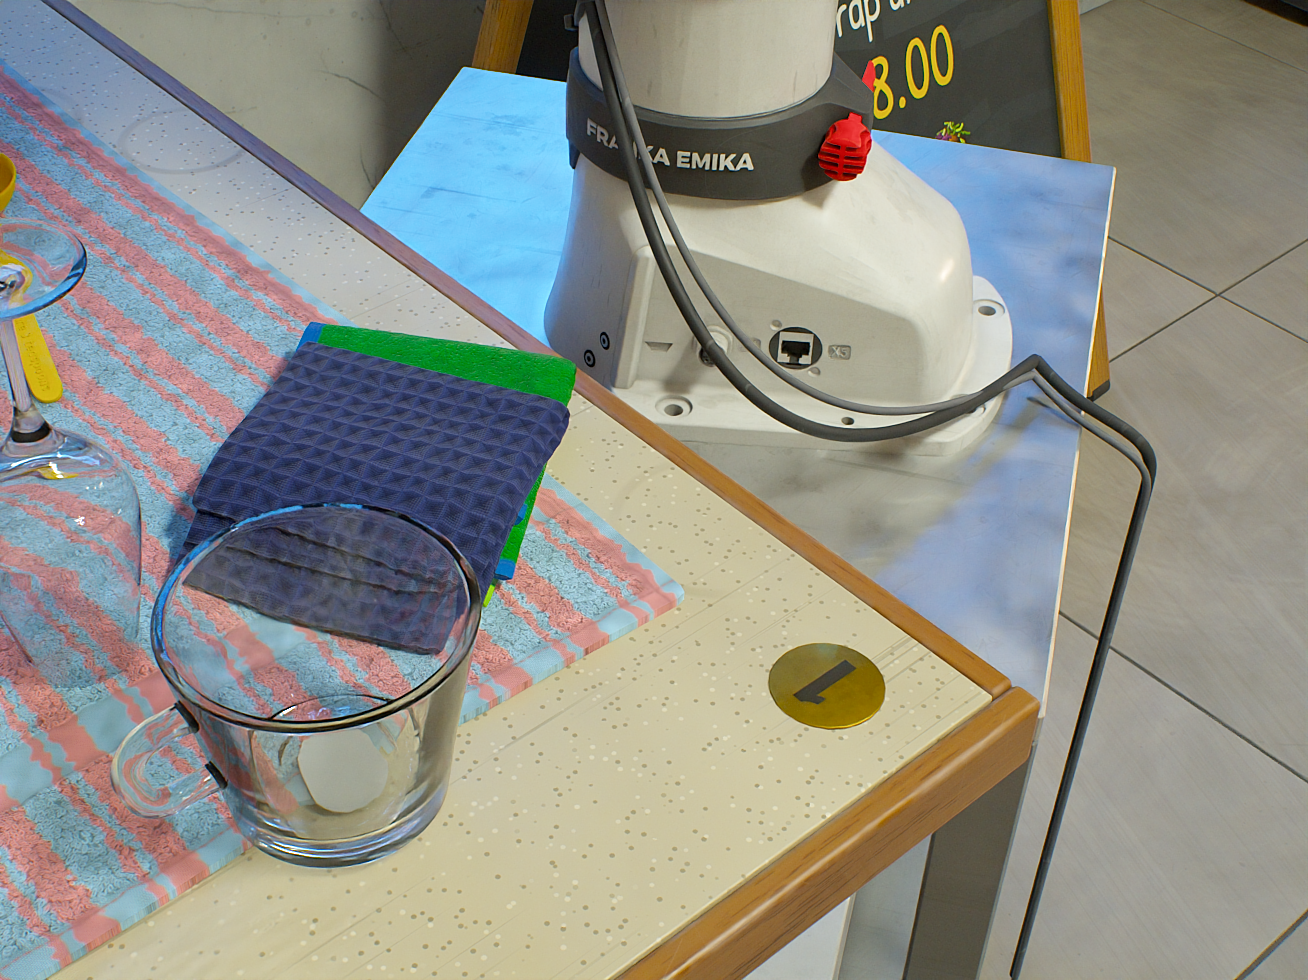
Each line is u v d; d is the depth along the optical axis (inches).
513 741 22.41
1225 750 62.09
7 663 22.93
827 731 22.68
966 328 32.82
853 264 30.94
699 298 31.31
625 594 24.22
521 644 23.43
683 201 30.57
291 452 24.56
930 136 65.32
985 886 30.20
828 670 23.43
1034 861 58.27
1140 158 92.18
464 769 22.05
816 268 30.85
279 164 32.57
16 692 22.56
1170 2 105.90
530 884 20.79
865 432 29.93
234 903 20.47
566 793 21.81
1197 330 80.88
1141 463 32.40
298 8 67.96
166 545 24.68
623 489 26.08
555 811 21.60
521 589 24.20
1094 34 102.49
